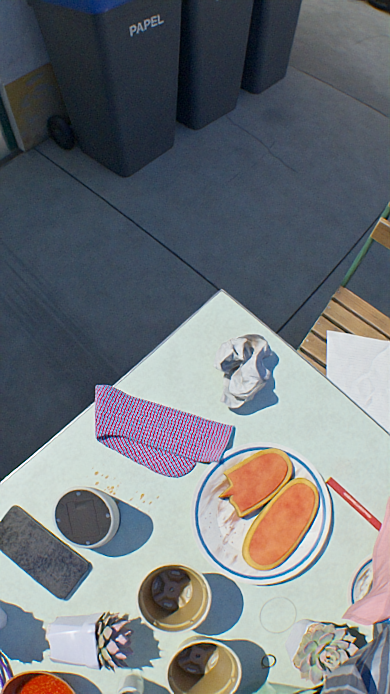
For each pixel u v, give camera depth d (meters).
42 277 1.703
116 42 1.325
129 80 1.502
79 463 0.623
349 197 1.784
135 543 0.559
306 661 0.389
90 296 1.640
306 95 2.193
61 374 1.495
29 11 1.545
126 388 0.675
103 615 0.501
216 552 0.529
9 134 2.033
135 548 0.555
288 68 2.351
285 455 0.577
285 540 0.516
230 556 0.527
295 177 1.864
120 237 1.766
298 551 0.517
